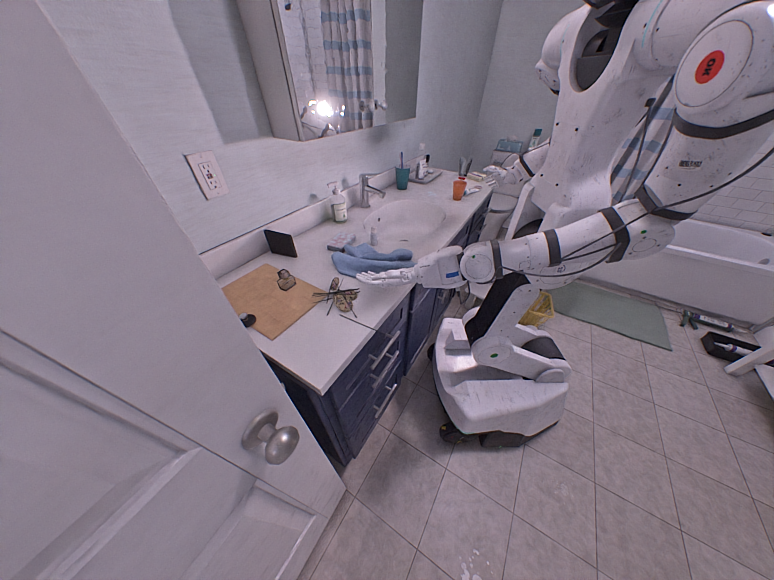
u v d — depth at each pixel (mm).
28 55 123
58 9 405
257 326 628
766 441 1233
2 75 119
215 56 593
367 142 1177
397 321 865
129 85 497
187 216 662
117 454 227
